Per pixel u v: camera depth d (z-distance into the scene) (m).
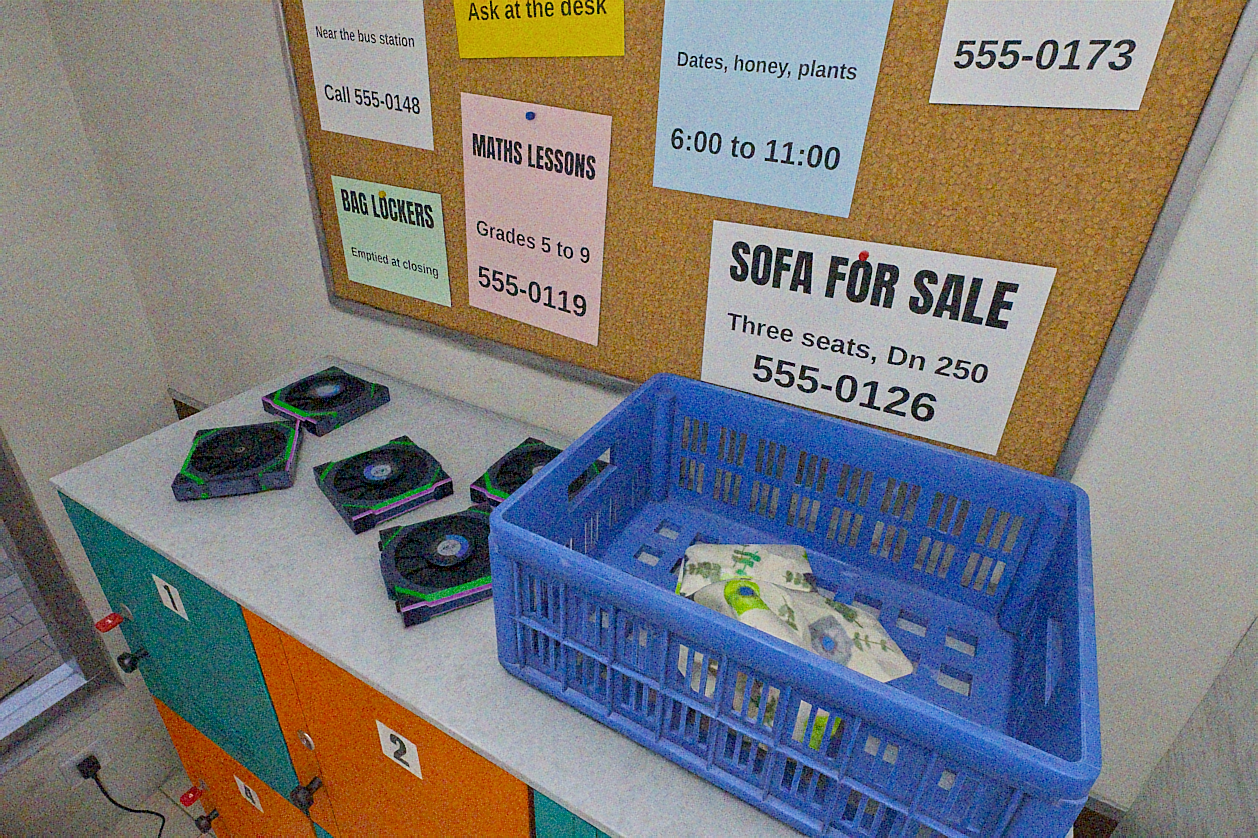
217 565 0.709
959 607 0.661
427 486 0.794
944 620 0.647
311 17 0.850
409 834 0.707
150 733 1.704
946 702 0.569
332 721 0.686
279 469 0.810
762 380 0.735
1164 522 0.607
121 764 1.657
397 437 0.928
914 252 0.605
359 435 0.931
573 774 0.521
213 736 0.940
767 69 0.606
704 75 0.636
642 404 0.703
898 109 0.569
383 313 1.008
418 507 0.798
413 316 0.985
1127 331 0.547
